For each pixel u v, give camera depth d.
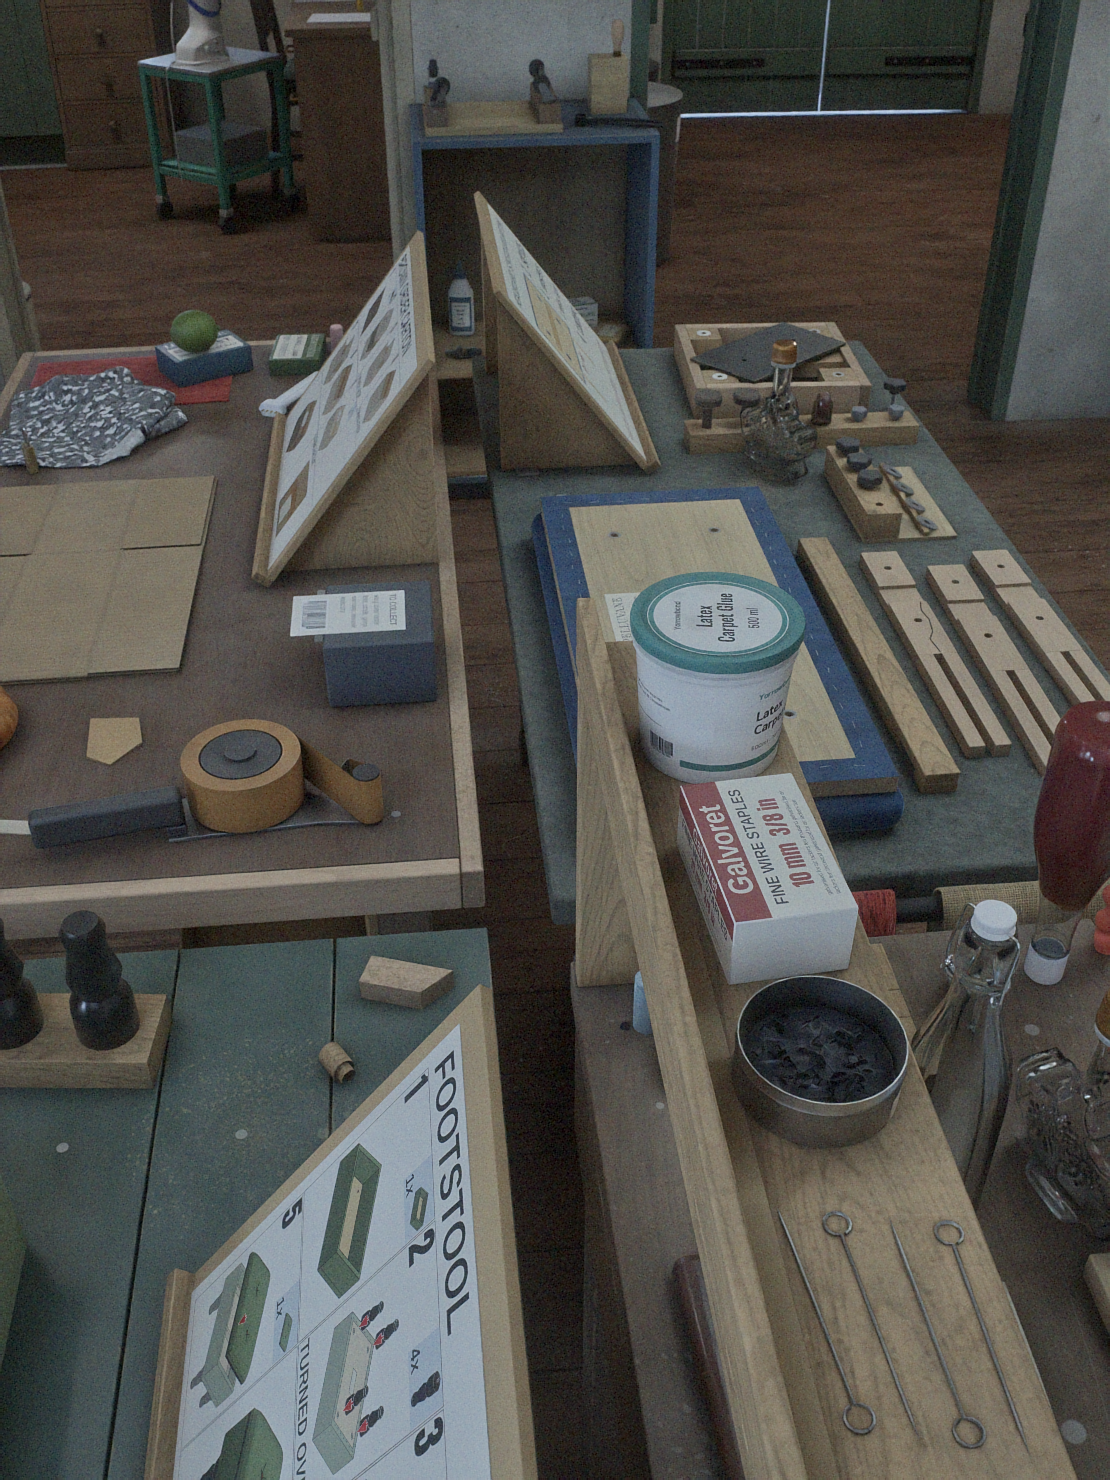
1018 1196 0.955
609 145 3.448
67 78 5.968
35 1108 1.066
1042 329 3.851
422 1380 0.666
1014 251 3.751
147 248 5.279
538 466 1.983
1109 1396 0.839
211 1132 1.049
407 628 1.433
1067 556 3.375
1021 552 3.389
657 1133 0.999
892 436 2.038
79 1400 0.880
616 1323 0.941
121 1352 0.908
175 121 6.353
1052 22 3.425
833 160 6.258
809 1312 0.561
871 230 5.431
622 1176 0.970
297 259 5.158
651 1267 0.913
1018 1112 1.012
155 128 5.377
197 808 1.286
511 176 3.467
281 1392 0.768
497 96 3.362
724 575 0.846
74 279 5.005
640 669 0.818
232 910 1.250
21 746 1.400
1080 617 3.152
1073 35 3.408
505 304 1.801
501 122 3.123
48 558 1.690
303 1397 0.747
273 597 1.629
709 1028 0.680
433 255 3.560
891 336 4.527
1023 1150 0.985
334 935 1.975
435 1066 0.798
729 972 0.700
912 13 6.723
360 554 1.675
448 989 1.162
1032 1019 1.083
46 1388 0.886
